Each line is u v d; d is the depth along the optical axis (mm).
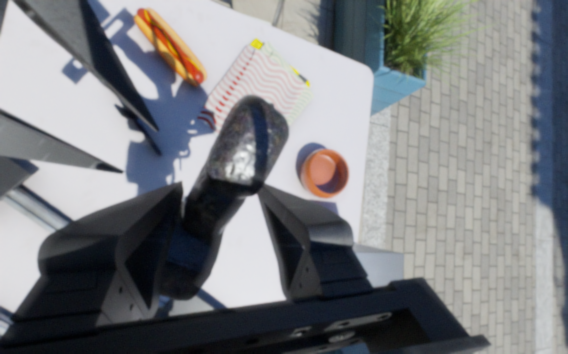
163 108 384
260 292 429
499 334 1825
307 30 1329
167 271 117
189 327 56
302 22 1320
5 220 313
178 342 53
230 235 414
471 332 1715
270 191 121
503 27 1994
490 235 1832
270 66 427
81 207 342
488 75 1898
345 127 507
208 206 112
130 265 95
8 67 320
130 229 71
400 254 351
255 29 444
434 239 1620
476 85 1840
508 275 1892
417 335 67
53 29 83
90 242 62
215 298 401
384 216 1471
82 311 54
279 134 106
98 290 59
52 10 79
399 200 1524
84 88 348
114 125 360
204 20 412
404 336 71
